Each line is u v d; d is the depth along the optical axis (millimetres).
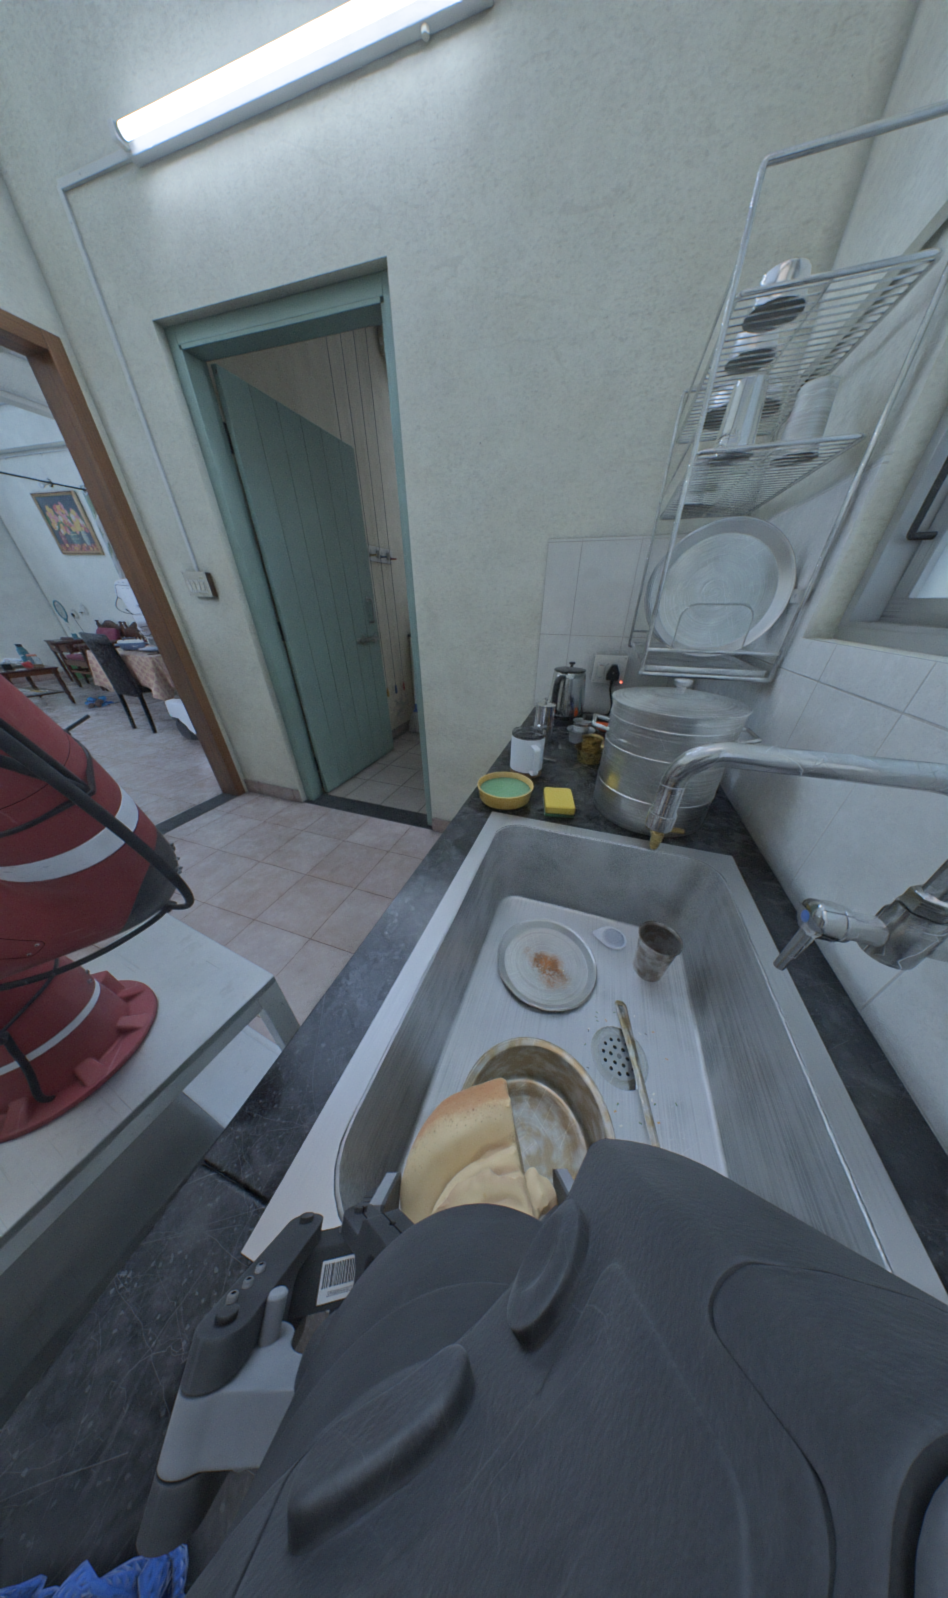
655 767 621
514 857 752
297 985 1249
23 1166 411
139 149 1077
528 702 1537
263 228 1092
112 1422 195
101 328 1369
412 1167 160
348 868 1797
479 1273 58
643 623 1255
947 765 233
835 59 717
